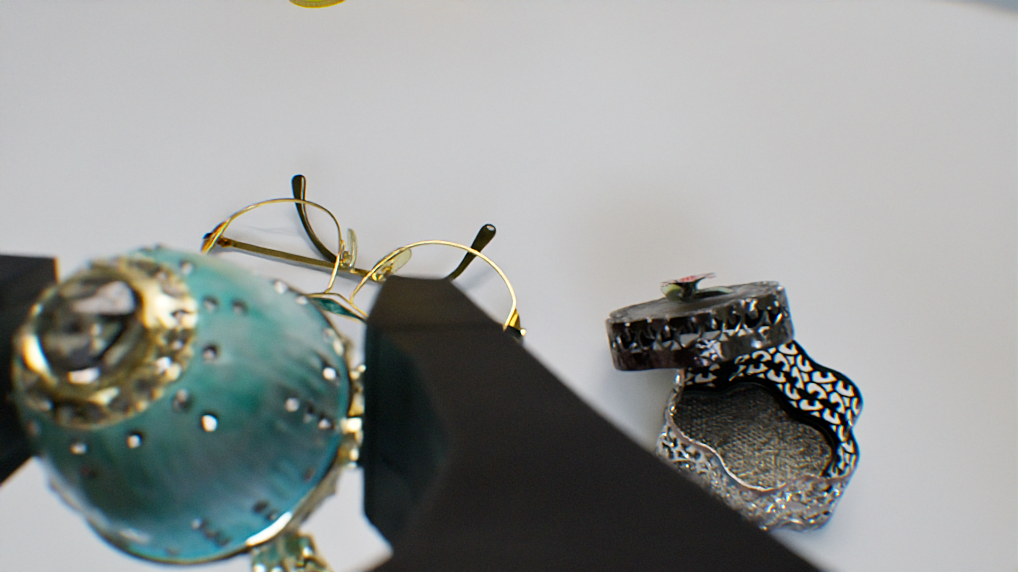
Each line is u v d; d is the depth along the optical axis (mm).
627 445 69
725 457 300
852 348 334
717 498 61
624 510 59
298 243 378
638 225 384
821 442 305
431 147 424
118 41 496
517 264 368
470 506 59
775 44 487
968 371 326
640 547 55
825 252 371
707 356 274
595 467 65
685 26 502
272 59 481
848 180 404
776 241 376
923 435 307
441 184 405
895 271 363
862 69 469
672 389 300
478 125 437
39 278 111
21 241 380
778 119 438
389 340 90
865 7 515
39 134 435
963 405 315
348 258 354
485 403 75
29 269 108
